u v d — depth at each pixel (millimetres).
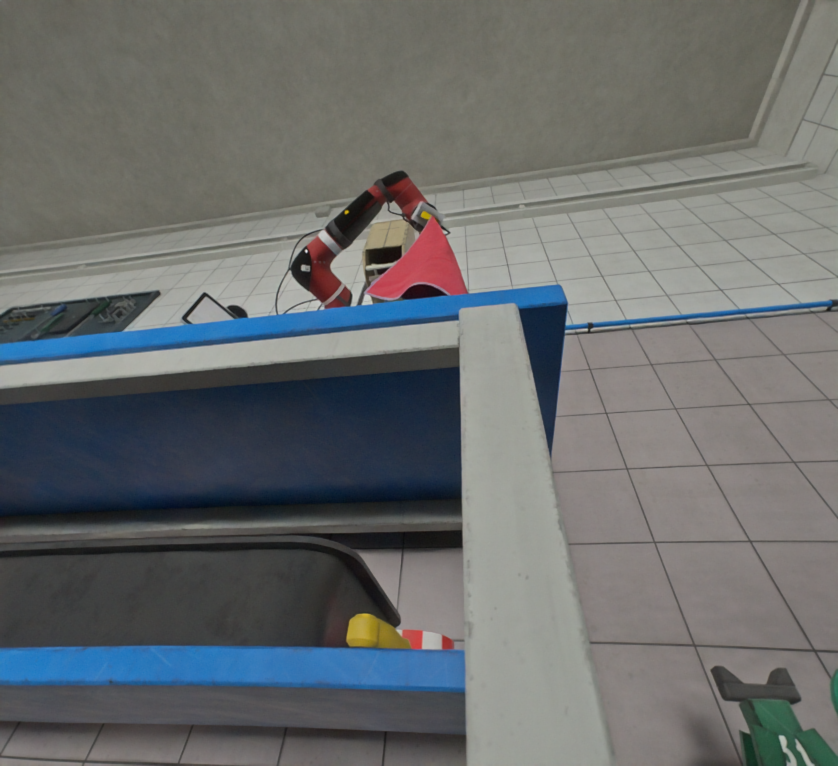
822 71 2098
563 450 1116
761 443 1039
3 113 2700
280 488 907
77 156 2858
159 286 2404
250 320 623
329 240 1224
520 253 2001
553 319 549
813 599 783
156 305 2215
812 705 680
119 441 805
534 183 2709
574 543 926
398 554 971
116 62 2470
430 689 330
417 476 844
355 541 1013
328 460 817
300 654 361
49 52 2457
